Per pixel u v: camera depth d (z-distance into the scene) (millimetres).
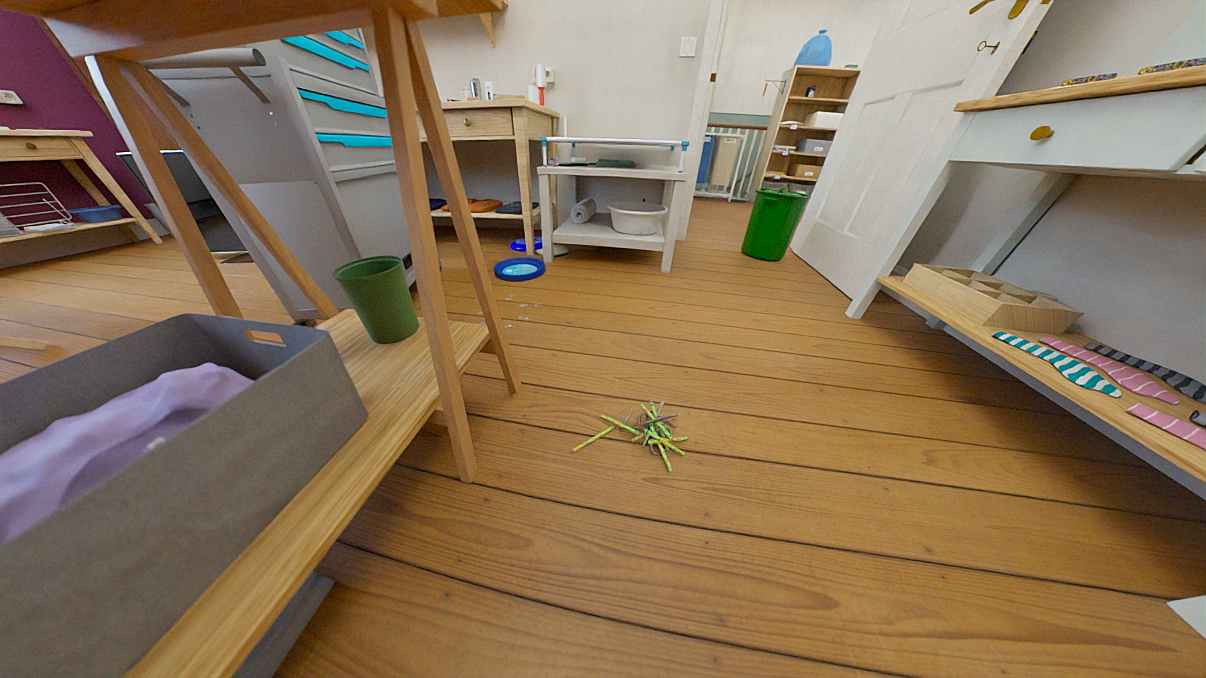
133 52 319
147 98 369
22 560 152
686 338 994
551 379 811
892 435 656
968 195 1045
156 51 321
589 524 499
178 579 226
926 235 1211
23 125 1544
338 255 803
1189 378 536
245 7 265
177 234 420
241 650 220
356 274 573
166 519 215
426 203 346
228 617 234
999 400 757
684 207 1891
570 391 774
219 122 587
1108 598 386
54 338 919
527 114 1334
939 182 829
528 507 521
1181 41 576
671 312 1143
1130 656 334
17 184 1482
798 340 1000
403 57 276
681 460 607
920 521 492
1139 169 449
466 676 337
